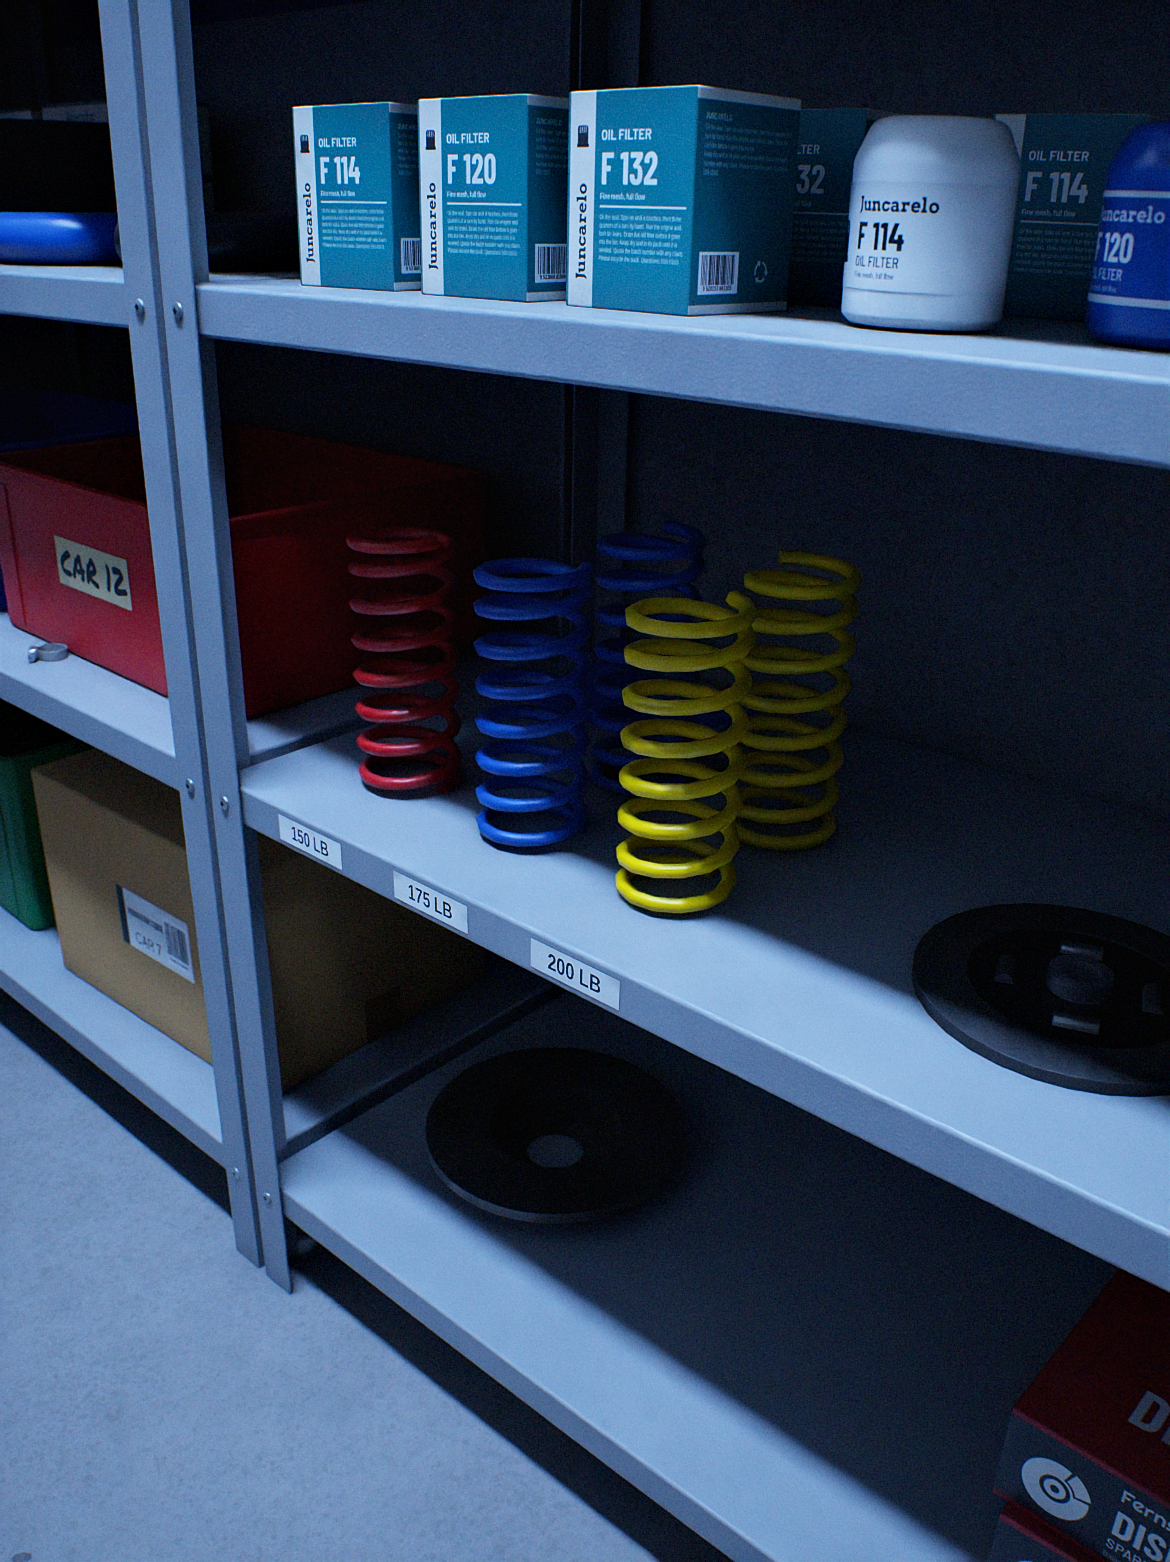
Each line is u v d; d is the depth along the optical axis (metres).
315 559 1.078
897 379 0.521
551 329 0.633
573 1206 1.053
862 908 0.811
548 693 0.820
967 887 0.839
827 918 0.798
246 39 1.366
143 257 0.834
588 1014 1.364
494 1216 1.087
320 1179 1.122
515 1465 1.001
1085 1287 1.023
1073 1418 0.733
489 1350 0.961
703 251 0.633
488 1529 0.949
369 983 1.281
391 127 0.740
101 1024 1.324
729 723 1.092
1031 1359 0.957
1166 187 0.521
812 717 1.113
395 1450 1.010
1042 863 0.872
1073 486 0.931
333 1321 1.129
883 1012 0.706
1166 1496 0.686
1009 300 0.719
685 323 0.602
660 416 1.156
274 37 1.337
